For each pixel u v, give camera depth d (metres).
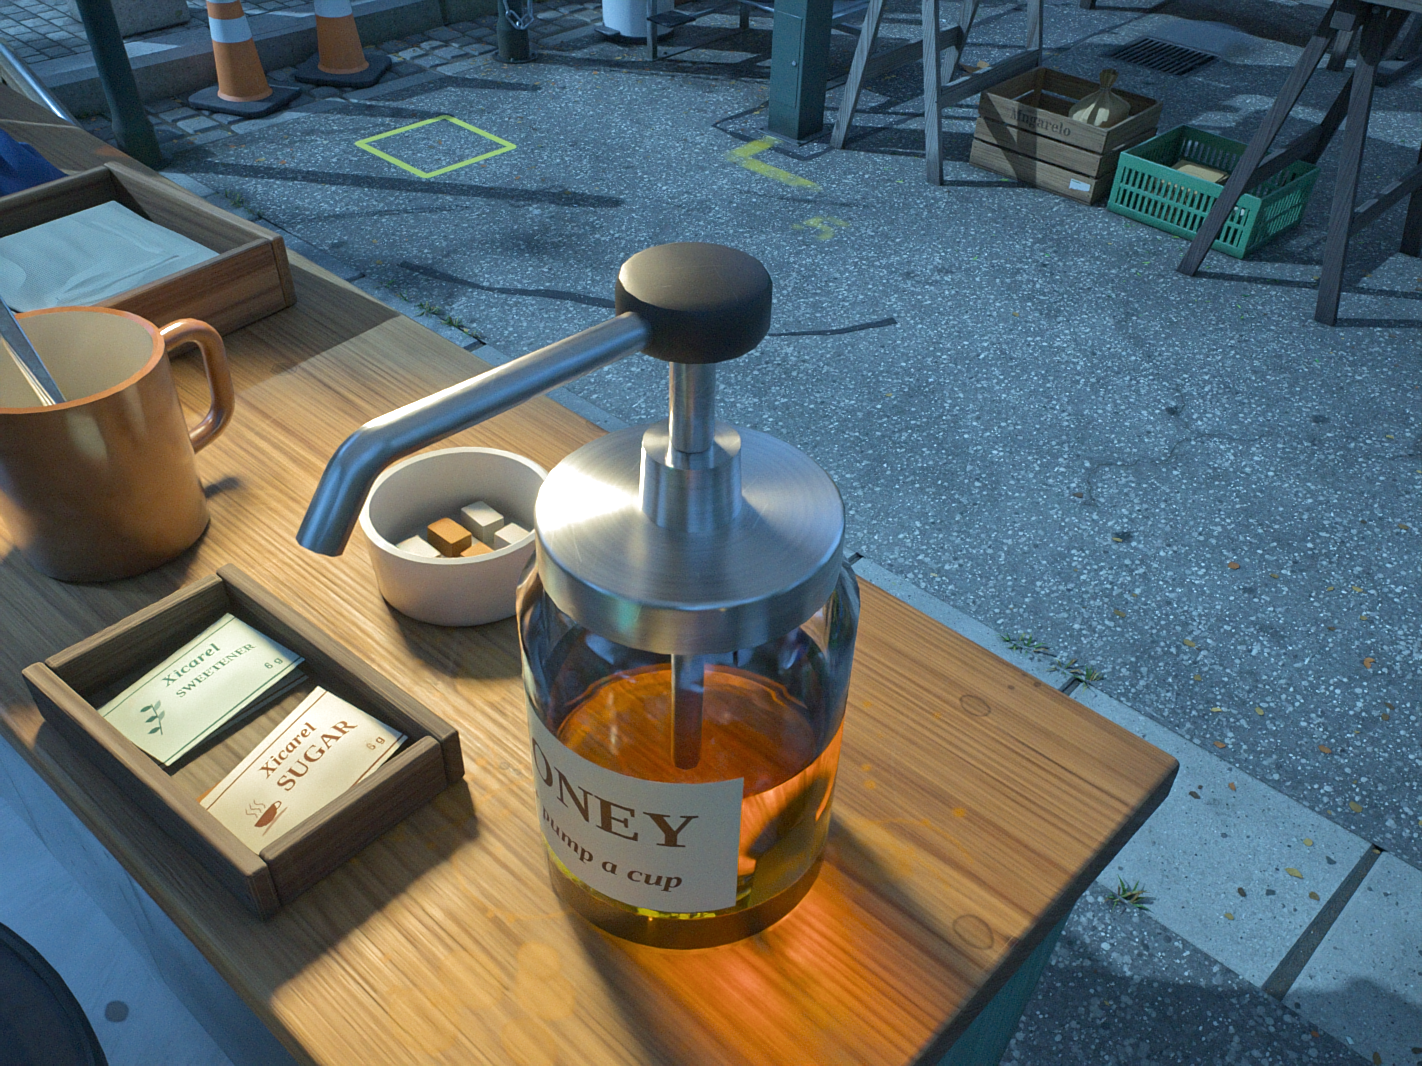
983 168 3.703
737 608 0.324
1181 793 1.946
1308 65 2.813
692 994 0.410
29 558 0.547
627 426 2.653
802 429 2.661
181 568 0.560
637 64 4.281
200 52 3.944
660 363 2.844
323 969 0.414
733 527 0.344
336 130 3.773
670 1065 0.392
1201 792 1.949
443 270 3.143
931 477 2.544
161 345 0.525
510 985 0.411
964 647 0.536
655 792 0.360
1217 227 3.121
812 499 0.356
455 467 0.570
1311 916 1.789
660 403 2.720
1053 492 2.517
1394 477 2.589
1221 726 2.051
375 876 0.441
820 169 3.677
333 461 0.252
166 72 3.896
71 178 0.753
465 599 0.522
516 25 4.194
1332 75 4.353
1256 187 3.493
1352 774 1.985
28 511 0.521
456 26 4.503
